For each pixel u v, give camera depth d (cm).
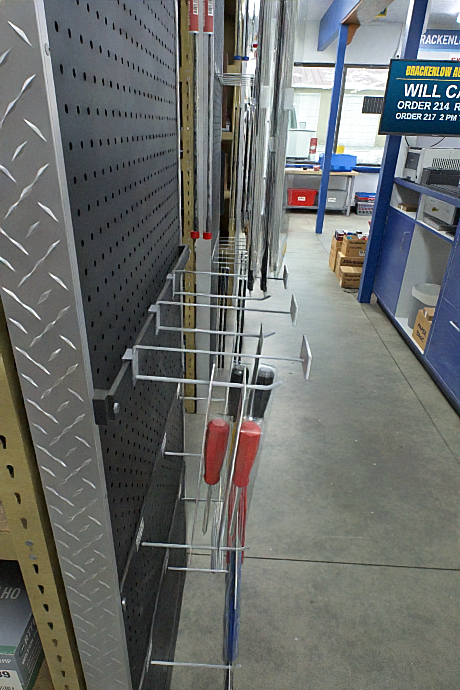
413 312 288.6
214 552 112.4
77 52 34.2
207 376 210.7
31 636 69.4
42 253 33.6
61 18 31.1
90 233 39.0
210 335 212.5
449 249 287.6
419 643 125.1
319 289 397.8
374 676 117.2
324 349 290.0
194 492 173.9
